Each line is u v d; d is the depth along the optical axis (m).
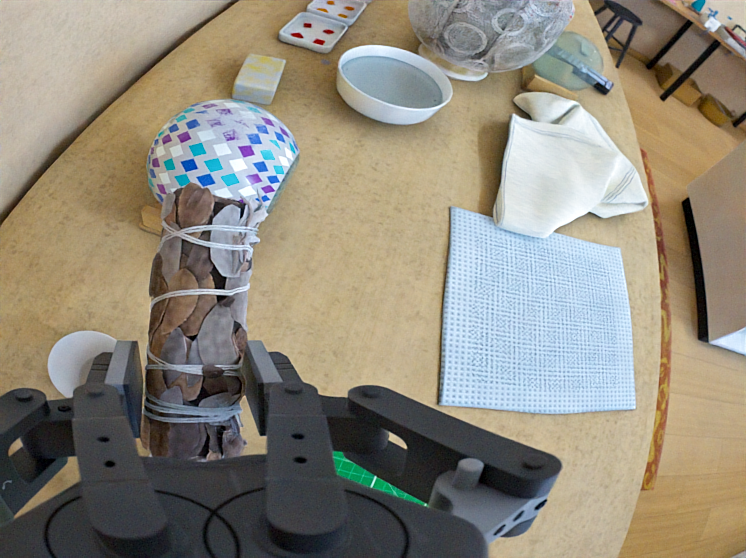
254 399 0.125
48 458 0.083
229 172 0.320
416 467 0.093
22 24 0.276
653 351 0.460
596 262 0.513
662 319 1.479
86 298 0.343
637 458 0.370
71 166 0.409
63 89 0.391
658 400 1.261
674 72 2.813
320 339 0.380
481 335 0.417
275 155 0.338
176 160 0.317
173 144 0.319
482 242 0.483
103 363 0.124
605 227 0.557
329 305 0.401
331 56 0.610
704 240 1.675
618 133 0.711
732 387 1.385
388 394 0.113
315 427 0.087
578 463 0.357
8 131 0.335
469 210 0.507
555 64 0.731
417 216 0.483
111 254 0.372
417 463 0.093
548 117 0.620
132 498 0.052
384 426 0.101
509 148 0.551
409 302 0.422
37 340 0.308
